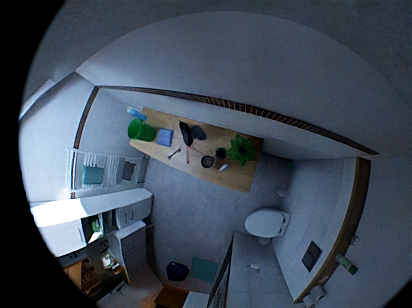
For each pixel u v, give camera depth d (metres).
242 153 0.645
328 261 0.333
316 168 0.976
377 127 0.208
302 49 0.138
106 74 0.311
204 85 0.338
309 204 0.869
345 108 0.223
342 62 0.122
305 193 1.010
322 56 0.133
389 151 0.277
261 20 0.112
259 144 0.788
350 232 0.376
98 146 0.666
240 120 0.563
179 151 0.772
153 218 1.368
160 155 0.767
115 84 0.438
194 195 1.504
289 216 1.070
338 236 0.393
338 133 0.365
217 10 0.102
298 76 0.201
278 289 0.404
